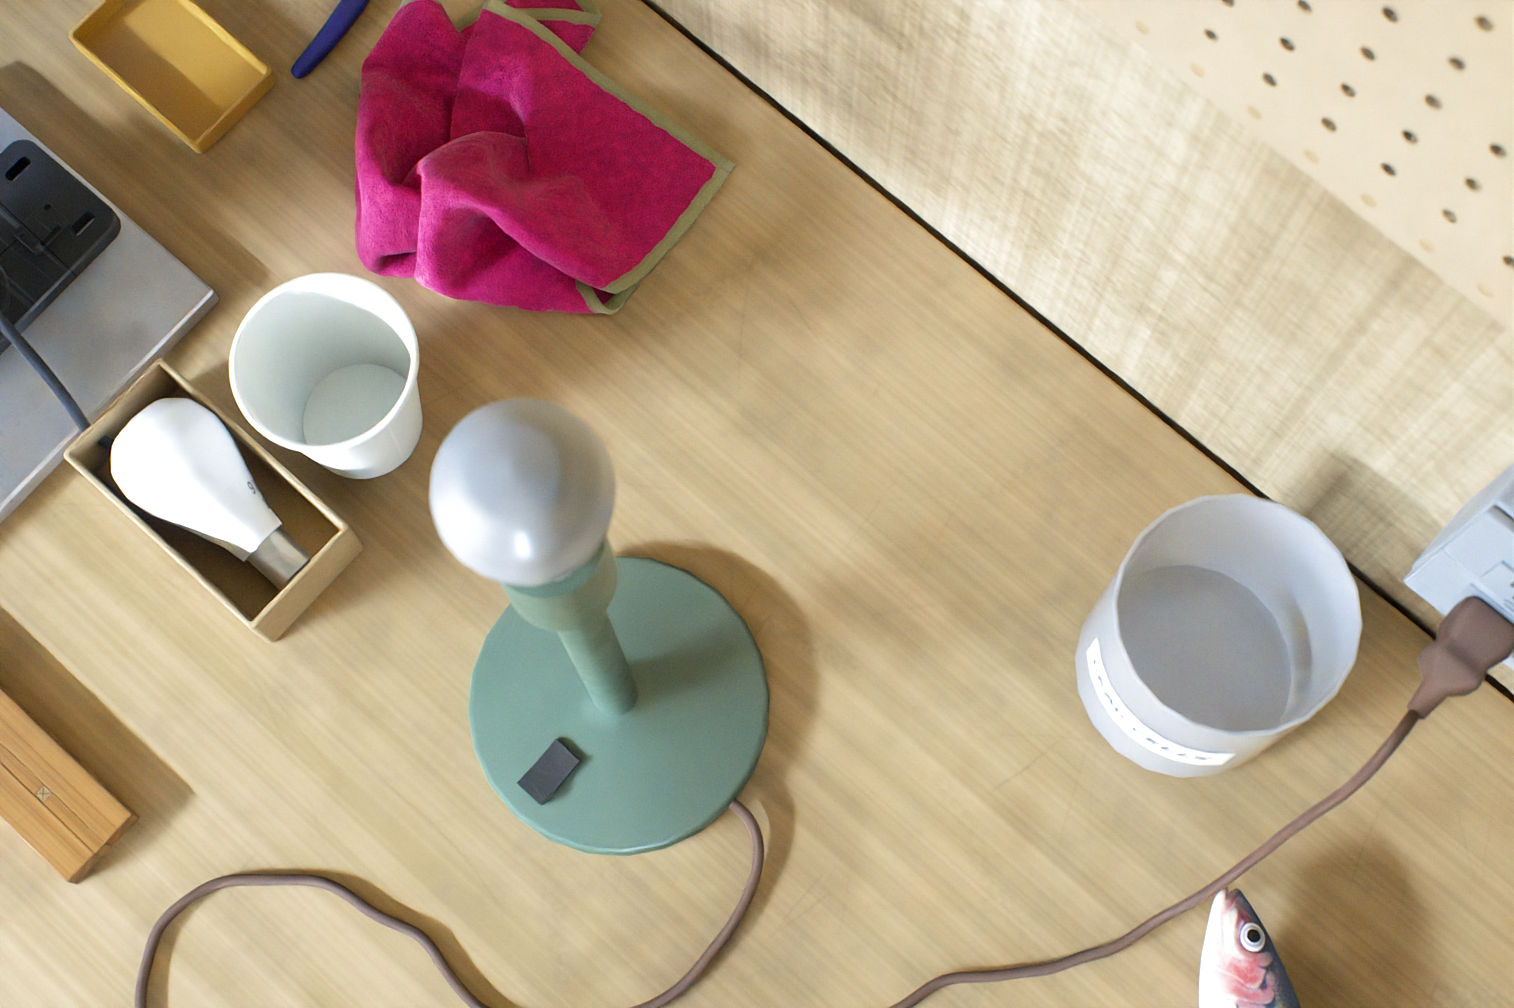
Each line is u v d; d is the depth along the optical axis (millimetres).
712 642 1040
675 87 1136
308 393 1085
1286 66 706
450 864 1029
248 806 1037
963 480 1077
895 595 1062
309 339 1053
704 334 1099
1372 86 679
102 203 1096
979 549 1067
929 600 1061
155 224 1119
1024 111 930
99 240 1091
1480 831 1028
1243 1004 971
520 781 1017
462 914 1022
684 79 1138
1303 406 962
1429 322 819
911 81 991
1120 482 1076
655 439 1085
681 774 1021
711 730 1027
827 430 1085
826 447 1082
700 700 1029
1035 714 1045
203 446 1028
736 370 1094
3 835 1035
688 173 1121
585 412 1089
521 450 646
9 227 1093
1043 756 1039
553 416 656
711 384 1092
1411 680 1047
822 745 1042
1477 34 619
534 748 1025
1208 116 817
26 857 1032
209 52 1142
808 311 1102
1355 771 1036
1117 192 926
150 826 1035
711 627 1043
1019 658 1052
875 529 1071
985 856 1027
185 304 1092
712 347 1097
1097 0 762
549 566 656
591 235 1097
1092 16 821
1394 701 1045
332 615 1062
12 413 1077
